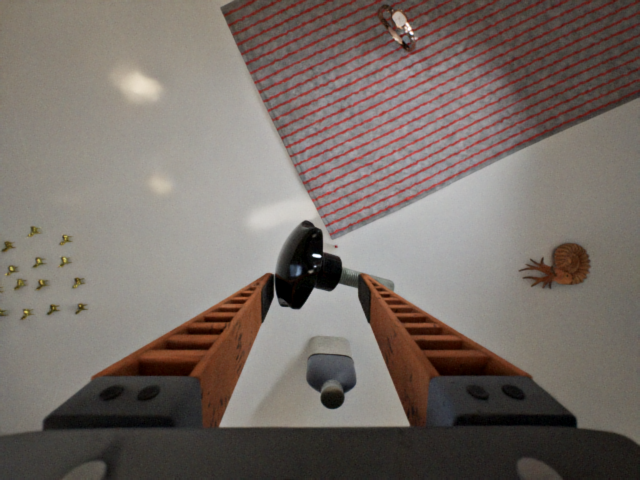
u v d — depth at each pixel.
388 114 0.444
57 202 0.463
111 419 0.054
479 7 0.429
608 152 0.453
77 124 0.451
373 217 0.460
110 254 0.471
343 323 0.481
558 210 0.462
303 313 0.480
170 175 0.458
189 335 0.088
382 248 0.469
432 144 0.448
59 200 0.463
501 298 0.476
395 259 0.470
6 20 0.436
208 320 0.104
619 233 0.465
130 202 0.463
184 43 0.439
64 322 0.482
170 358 0.076
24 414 0.499
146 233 0.467
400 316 0.106
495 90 0.440
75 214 0.465
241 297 0.126
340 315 0.480
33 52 0.441
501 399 0.060
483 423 0.056
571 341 0.483
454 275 0.473
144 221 0.466
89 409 0.055
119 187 0.460
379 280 0.187
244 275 0.474
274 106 0.443
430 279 0.473
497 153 0.449
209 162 0.456
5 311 0.481
